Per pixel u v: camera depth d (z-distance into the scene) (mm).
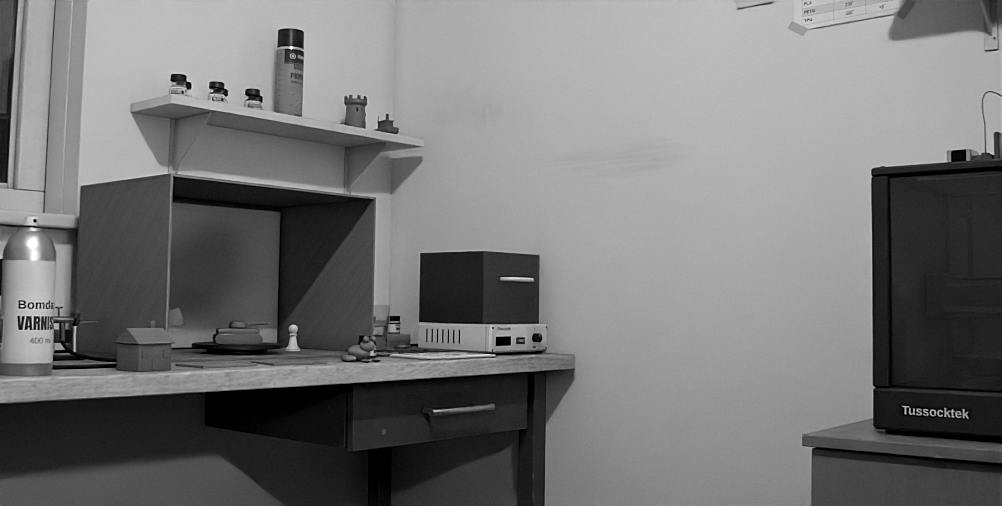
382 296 2466
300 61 2174
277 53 2173
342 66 2393
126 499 1935
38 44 1964
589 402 2083
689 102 1975
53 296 1297
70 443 1854
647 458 1986
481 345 1993
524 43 2253
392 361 1744
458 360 1822
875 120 1734
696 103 1964
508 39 2284
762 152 1869
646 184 2027
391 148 2407
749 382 1857
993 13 1612
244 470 2145
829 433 1289
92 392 1294
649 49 2041
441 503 2329
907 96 1700
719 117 1930
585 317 2102
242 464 2142
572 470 2099
